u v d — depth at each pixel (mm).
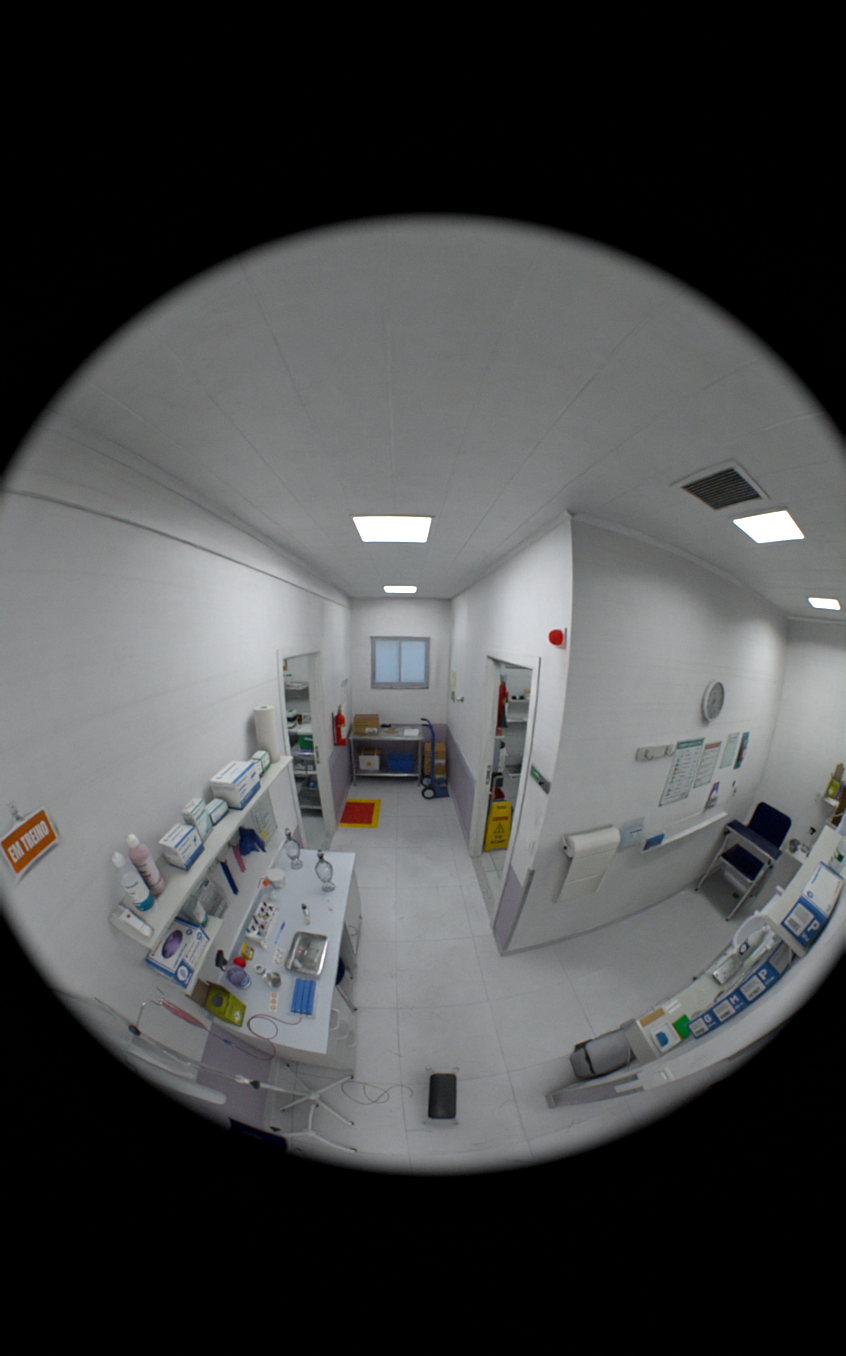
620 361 204
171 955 377
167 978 307
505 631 1914
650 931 1449
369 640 4283
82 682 359
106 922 238
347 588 3319
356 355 278
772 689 1385
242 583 1187
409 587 3268
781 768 1354
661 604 1120
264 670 1523
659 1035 271
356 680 4386
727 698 1300
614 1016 814
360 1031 902
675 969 977
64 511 170
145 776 589
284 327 157
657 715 1240
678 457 424
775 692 1402
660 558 1072
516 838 1602
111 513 329
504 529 1315
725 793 1507
